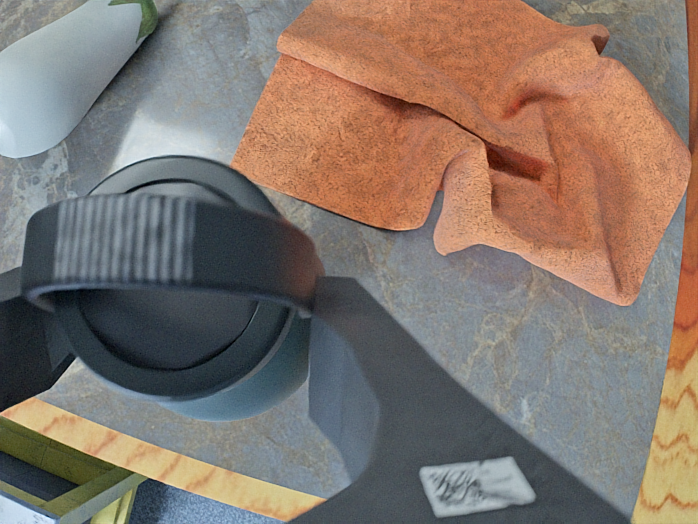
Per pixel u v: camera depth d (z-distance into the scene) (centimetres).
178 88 36.9
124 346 10.0
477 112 33.9
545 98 38.1
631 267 35.6
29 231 8.2
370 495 5.9
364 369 8.6
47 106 29.7
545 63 35.6
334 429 10.3
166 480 31.4
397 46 38.2
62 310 10.0
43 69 29.1
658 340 35.2
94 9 32.0
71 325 9.9
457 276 35.2
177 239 7.6
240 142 35.9
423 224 35.8
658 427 34.0
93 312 10.1
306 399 32.9
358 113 36.3
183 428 32.0
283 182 35.4
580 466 32.9
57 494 74.2
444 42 38.6
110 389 32.1
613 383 34.3
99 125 35.9
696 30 42.2
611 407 33.9
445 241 33.4
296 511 31.5
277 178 35.5
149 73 37.0
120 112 36.2
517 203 34.0
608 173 36.9
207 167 10.8
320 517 5.5
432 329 34.3
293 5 39.0
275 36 38.3
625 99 36.8
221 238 8.0
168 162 10.8
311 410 11.1
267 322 10.2
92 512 65.3
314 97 36.6
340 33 37.1
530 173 36.4
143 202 7.5
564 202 35.7
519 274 35.5
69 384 32.0
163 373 9.9
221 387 9.9
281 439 32.2
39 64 29.0
